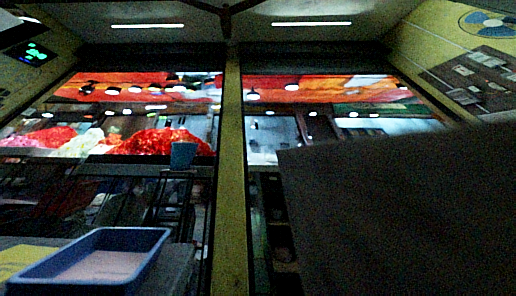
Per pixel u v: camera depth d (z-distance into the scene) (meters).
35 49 1.998
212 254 0.950
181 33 2.492
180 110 5.886
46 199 1.734
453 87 1.652
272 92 4.393
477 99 1.466
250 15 2.149
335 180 0.096
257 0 1.632
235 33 2.471
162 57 2.532
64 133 2.446
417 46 1.981
